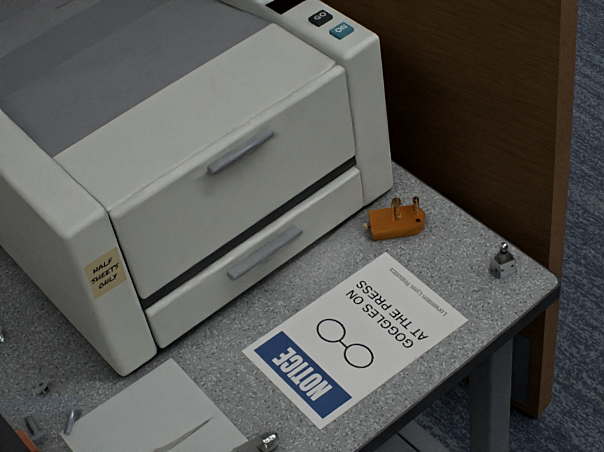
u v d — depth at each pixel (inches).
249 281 50.46
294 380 47.81
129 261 44.78
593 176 93.61
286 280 51.66
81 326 49.15
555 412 78.62
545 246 64.57
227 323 50.38
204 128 45.59
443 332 48.55
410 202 54.01
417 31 59.80
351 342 48.81
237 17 51.28
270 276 51.94
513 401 78.51
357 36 47.63
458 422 79.15
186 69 48.71
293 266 52.18
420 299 49.93
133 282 46.07
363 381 47.35
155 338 48.66
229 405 47.37
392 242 52.44
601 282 85.94
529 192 62.37
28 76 51.13
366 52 47.54
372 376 47.46
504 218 65.50
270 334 49.64
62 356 50.21
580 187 92.94
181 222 45.49
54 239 43.11
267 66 47.79
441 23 58.11
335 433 45.80
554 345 73.34
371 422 45.95
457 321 48.86
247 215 48.02
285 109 46.00
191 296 48.31
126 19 53.18
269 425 46.45
